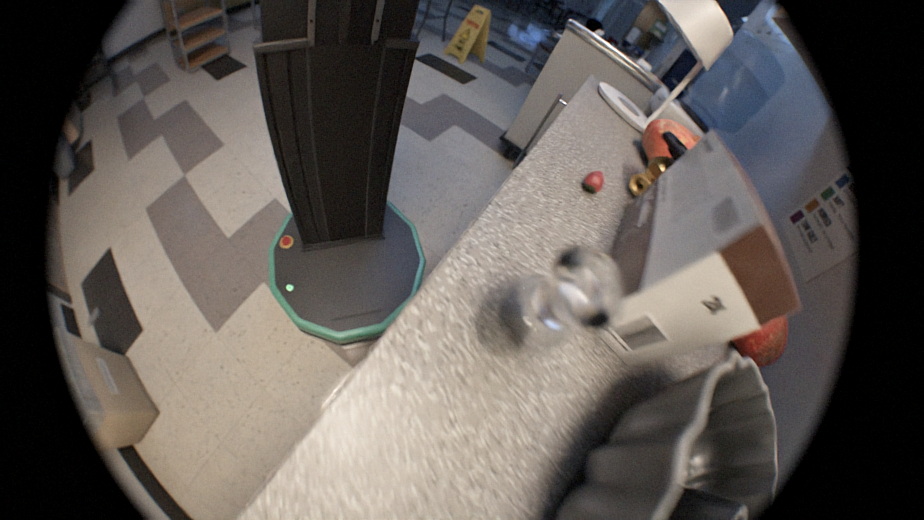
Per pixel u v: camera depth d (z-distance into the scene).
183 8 1.364
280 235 0.800
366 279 0.829
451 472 0.121
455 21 3.232
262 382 0.759
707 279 0.106
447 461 0.124
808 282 0.214
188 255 0.842
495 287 0.188
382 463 0.114
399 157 1.457
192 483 0.440
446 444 0.129
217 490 0.477
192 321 0.742
